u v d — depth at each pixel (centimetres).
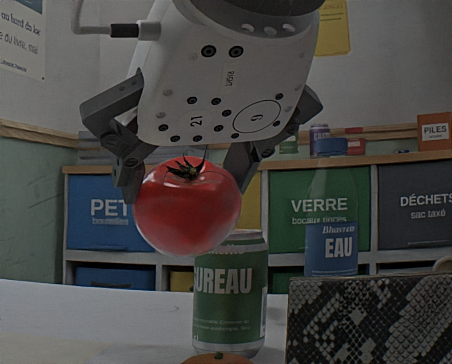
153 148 39.6
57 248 213.9
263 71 34.6
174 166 44.2
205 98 35.5
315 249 67.6
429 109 196.5
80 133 218.8
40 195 206.5
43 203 207.9
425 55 200.7
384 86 205.9
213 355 37.6
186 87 34.9
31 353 54.0
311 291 32.6
